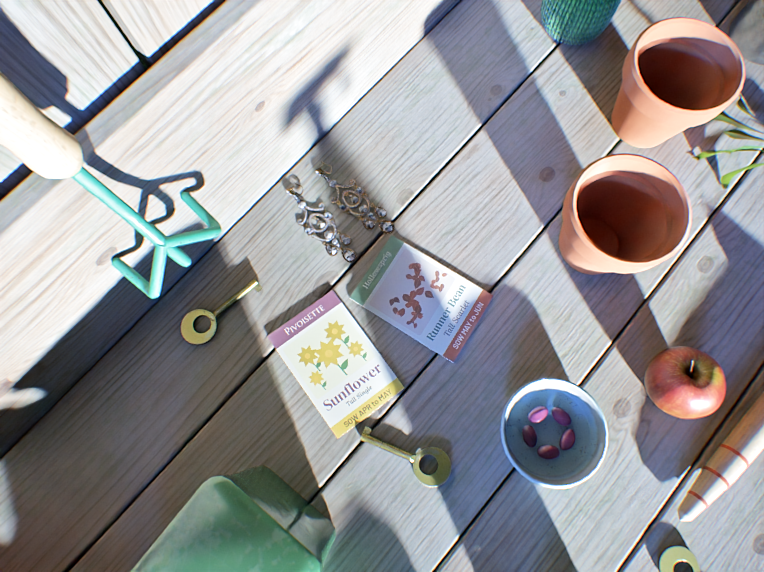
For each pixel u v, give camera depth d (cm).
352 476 47.4
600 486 47.0
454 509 46.7
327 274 52.0
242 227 53.2
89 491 47.2
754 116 55.9
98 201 36.2
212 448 48.0
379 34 51.0
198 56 34.9
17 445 48.2
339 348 49.9
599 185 47.7
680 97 53.3
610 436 48.1
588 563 45.5
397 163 54.8
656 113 47.0
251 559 34.3
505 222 53.2
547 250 52.4
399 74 57.4
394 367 49.7
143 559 34.4
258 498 36.6
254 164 48.9
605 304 51.0
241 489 35.7
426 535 46.2
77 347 46.1
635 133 52.5
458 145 55.3
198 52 35.0
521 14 59.2
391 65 57.4
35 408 47.3
